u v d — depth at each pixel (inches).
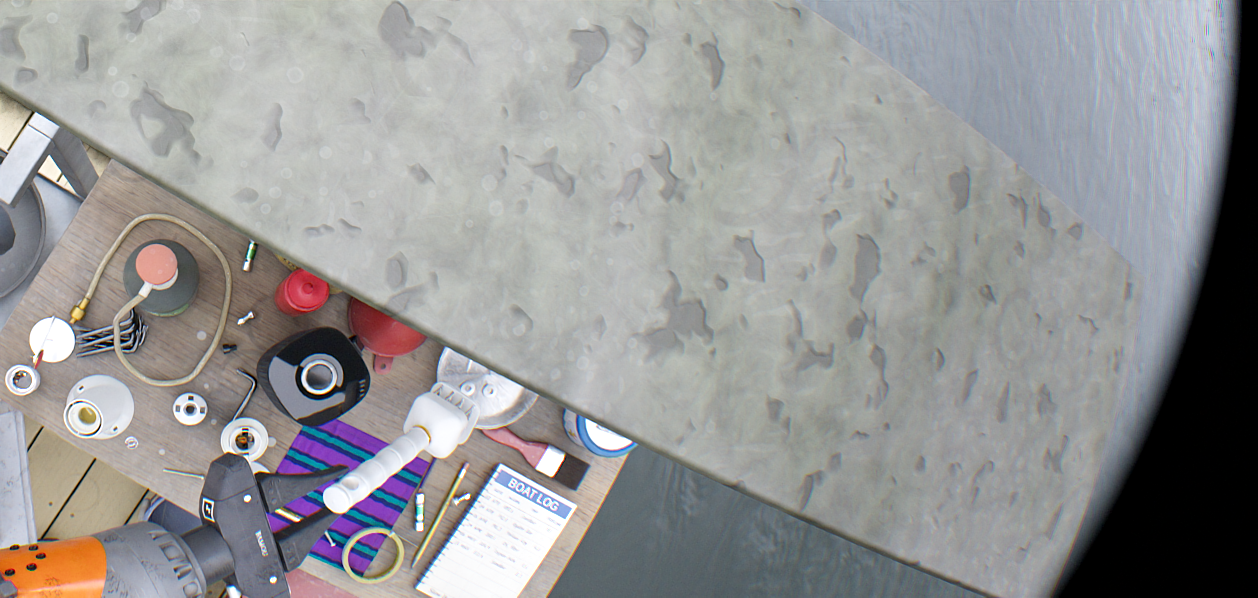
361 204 17.32
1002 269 15.78
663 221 16.91
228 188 17.50
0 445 70.06
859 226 16.54
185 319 48.74
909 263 16.13
